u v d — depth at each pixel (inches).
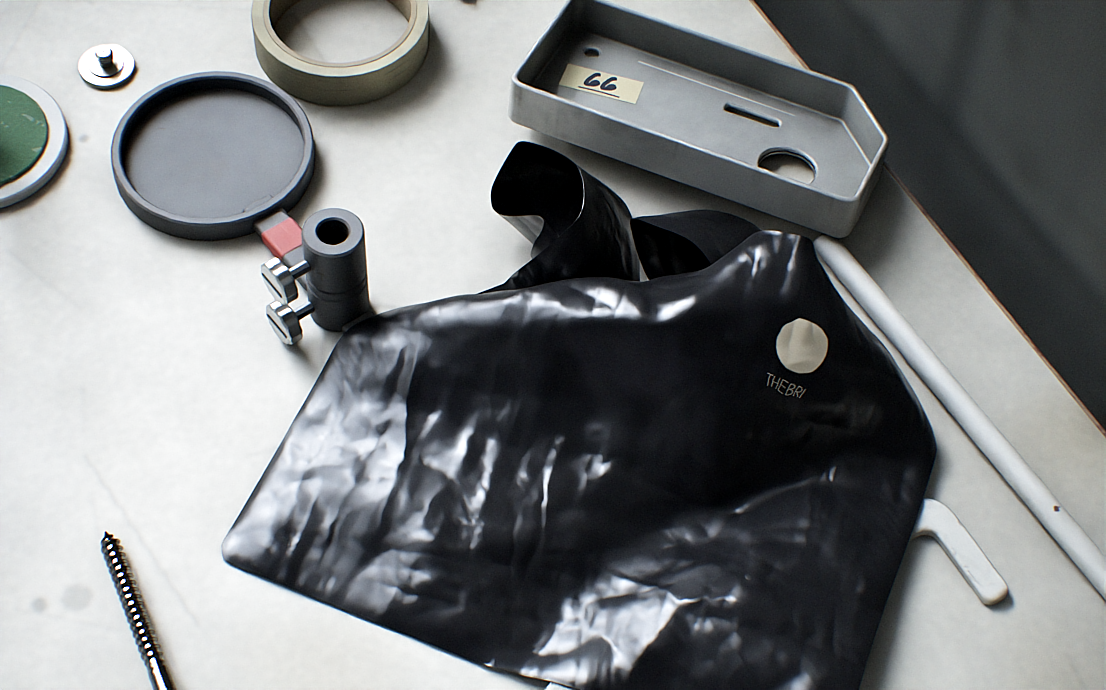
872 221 45.96
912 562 41.43
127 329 43.92
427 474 41.35
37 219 45.40
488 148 46.78
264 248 45.14
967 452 42.84
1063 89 42.10
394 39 48.44
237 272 44.78
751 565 40.23
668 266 44.56
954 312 44.70
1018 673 40.20
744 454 41.60
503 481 41.30
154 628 40.24
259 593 40.70
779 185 44.57
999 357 44.11
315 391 42.70
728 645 39.38
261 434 42.63
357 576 40.68
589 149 45.98
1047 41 41.95
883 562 40.74
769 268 41.42
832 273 45.17
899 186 46.50
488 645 40.06
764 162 46.77
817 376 41.44
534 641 40.14
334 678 39.78
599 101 46.94
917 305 44.78
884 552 40.88
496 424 41.78
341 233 42.84
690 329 41.07
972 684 40.05
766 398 41.40
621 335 41.29
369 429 41.99
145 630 39.75
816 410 41.63
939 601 40.99
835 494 41.64
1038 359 44.11
